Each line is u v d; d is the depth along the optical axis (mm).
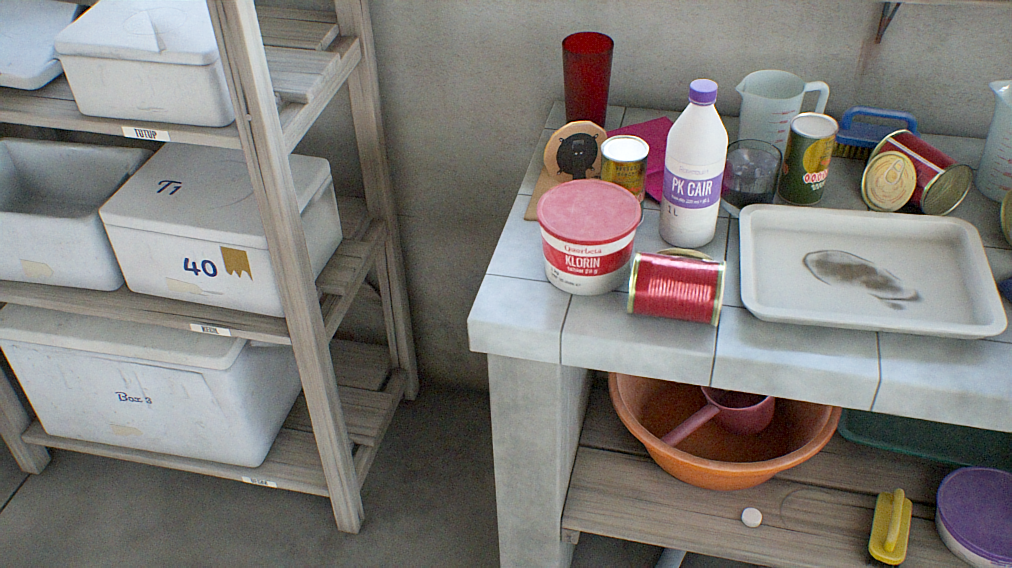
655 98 1679
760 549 1567
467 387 2303
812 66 1574
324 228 1754
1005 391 1153
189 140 1405
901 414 1202
